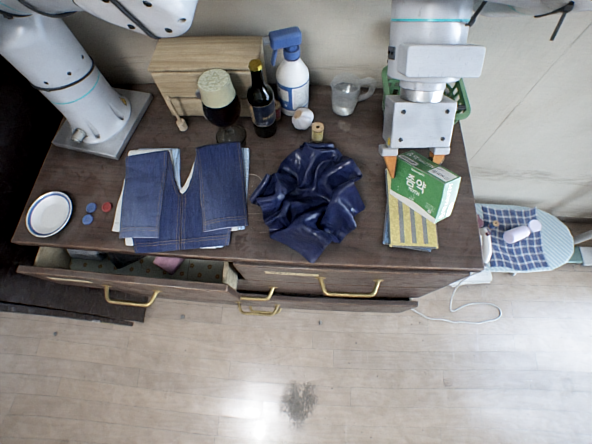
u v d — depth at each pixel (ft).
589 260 4.658
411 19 1.154
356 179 2.006
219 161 2.263
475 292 4.570
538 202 4.418
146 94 2.538
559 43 2.086
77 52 1.871
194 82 2.137
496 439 3.817
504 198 4.375
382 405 4.013
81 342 4.327
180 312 4.509
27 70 1.747
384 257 2.054
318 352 4.295
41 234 2.080
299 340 4.360
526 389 4.036
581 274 4.637
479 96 2.626
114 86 2.662
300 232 1.933
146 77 2.647
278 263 2.082
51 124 2.604
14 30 1.570
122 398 4.047
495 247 4.122
